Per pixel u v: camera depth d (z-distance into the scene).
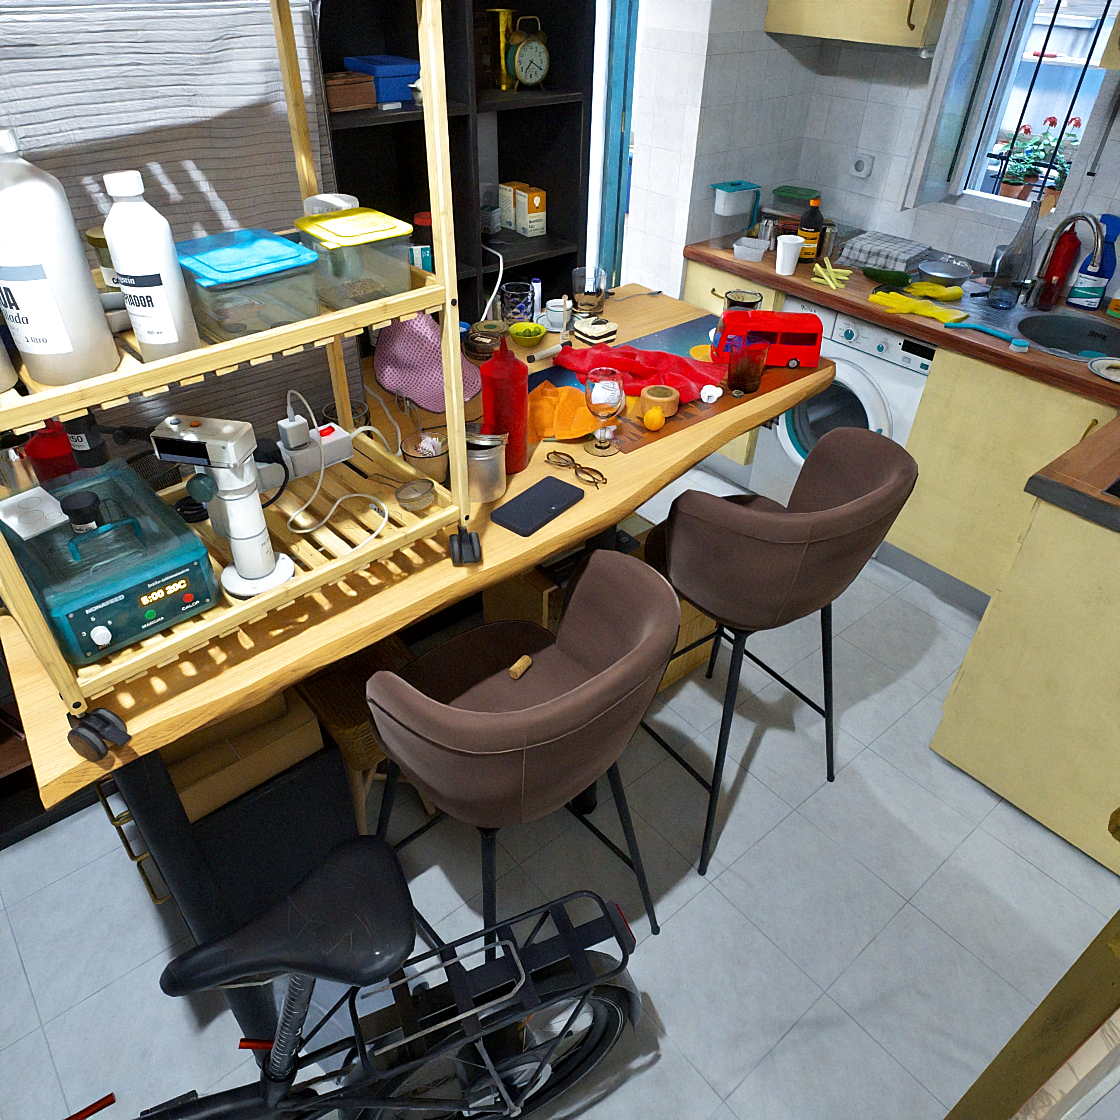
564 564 1.921
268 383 1.421
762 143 3.006
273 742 1.468
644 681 1.155
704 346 1.890
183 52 1.103
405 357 1.664
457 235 2.040
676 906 1.912
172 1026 1.685
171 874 1.188
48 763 0.923
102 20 1.031
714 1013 1.724
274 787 1.508
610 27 3.890
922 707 2.422
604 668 1.432
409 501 1.173
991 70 2.532
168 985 0.886
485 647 1.518
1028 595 1.872
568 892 1.935
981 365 2.357
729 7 2.608
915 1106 1.593
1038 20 4.273
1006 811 2.137
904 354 2.576
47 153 1.061
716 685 2.479
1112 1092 0.866
